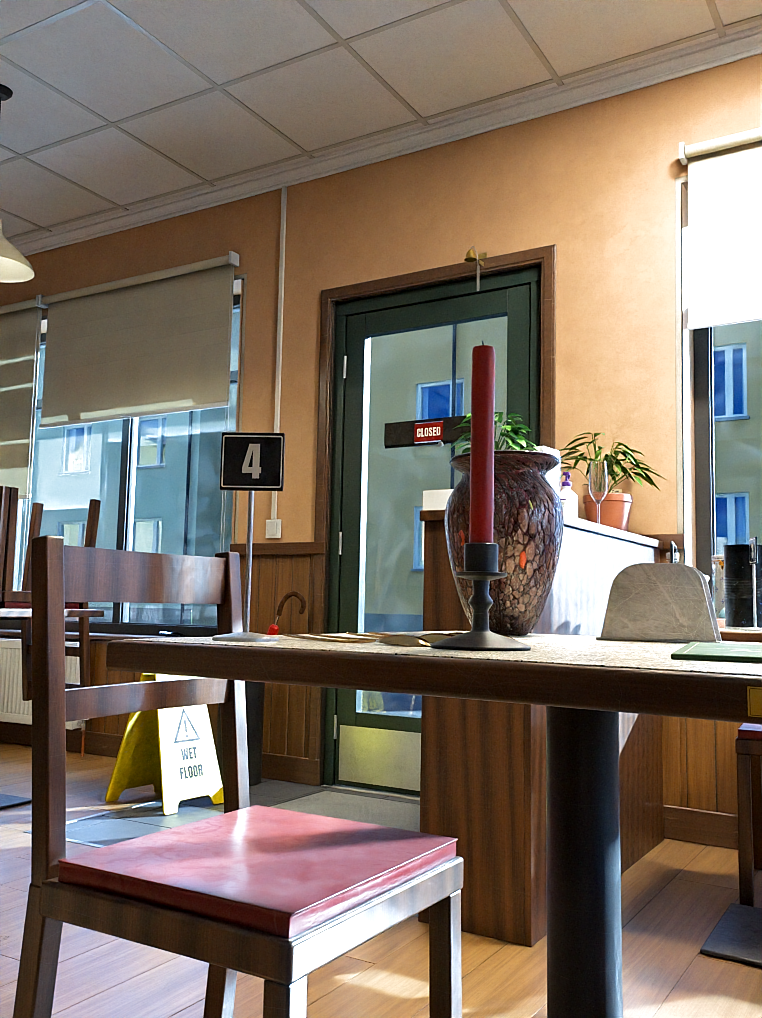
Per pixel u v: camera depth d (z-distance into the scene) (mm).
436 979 1221
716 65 3359
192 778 3485
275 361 4305
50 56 3513
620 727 2780
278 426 4245
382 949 2094
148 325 4717
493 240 3770
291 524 4163
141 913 1034
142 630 4797
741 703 565
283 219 4344
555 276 3597
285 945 929
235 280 4477
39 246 5253
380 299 4050
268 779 4060
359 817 3346
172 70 3575
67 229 5089
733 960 2081
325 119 3897
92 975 1930
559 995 928
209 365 4468
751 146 3244
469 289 3823
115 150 4212
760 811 2828
